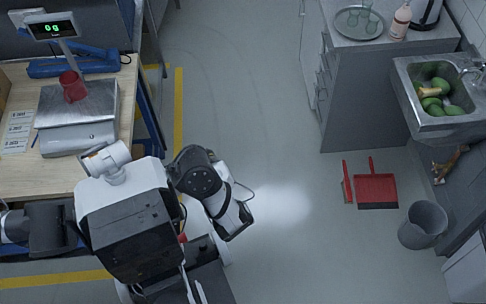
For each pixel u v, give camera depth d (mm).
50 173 1614
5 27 1806
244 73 3064
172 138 2746
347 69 2020
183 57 3183
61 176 1604
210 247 2086
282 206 2437
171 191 1103
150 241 1063
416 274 2186
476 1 1798
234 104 2897
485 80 1765
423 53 1974
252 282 2190
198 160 1156
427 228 2281
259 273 2216
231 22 3400
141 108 2219
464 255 1910
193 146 1208
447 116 1680
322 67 2169
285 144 2689
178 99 2939
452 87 1862
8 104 1826
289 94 2933
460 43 1953
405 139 2585
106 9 1775
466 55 1874
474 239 1809
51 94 1709
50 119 1633
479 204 1786
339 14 2015
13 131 1735
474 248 1817
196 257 2059
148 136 2762
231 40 3275
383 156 2612
